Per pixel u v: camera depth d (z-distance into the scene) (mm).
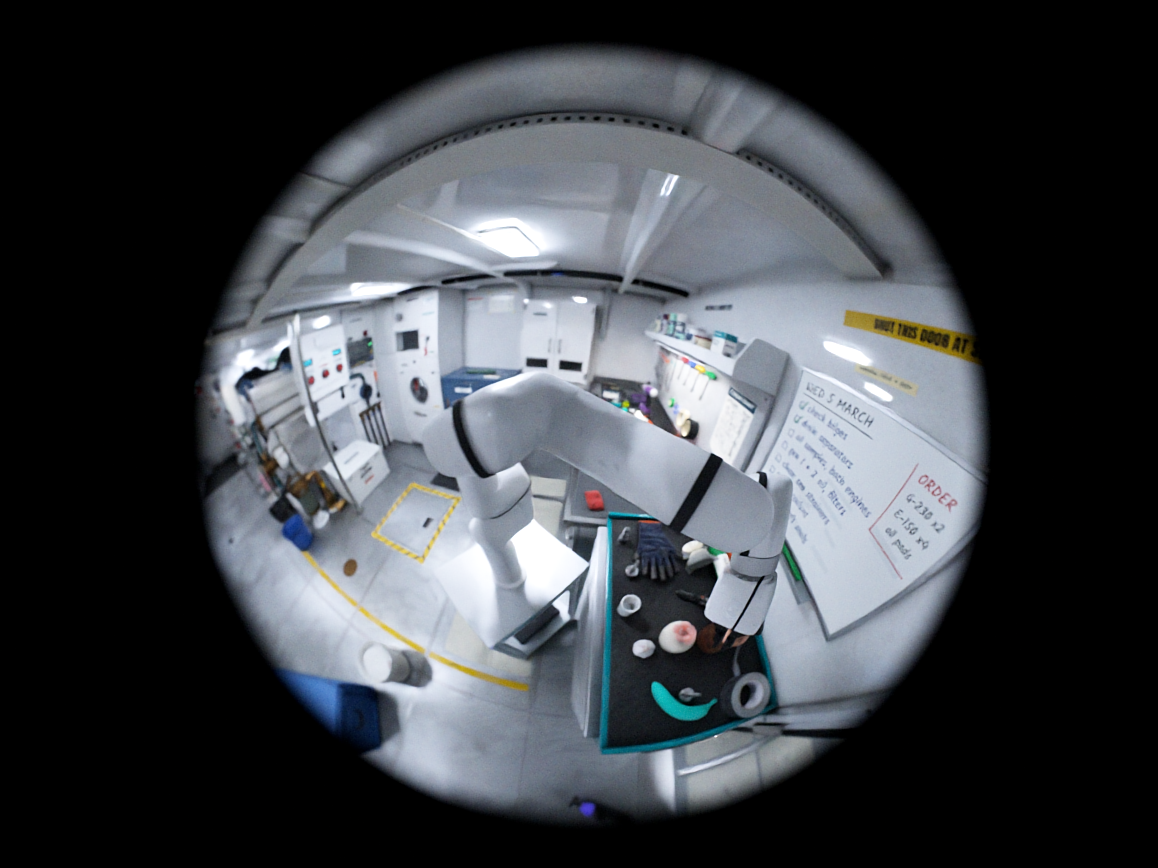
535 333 1920
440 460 232
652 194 277
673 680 265
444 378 1904
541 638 859
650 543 636
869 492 180
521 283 1650
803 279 329
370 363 1689
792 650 195
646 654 320
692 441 1124
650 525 704
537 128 81
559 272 1275
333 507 1127
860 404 221
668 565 565
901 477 109
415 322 1630
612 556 608
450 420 198
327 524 965
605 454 220
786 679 148
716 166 114
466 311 2038
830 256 162
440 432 211
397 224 263
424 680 442
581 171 220
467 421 185
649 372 2320
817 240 149
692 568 548
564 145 123
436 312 1599
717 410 895
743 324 703
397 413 2177
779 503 192
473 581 550
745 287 645
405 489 1743
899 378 115
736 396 748
